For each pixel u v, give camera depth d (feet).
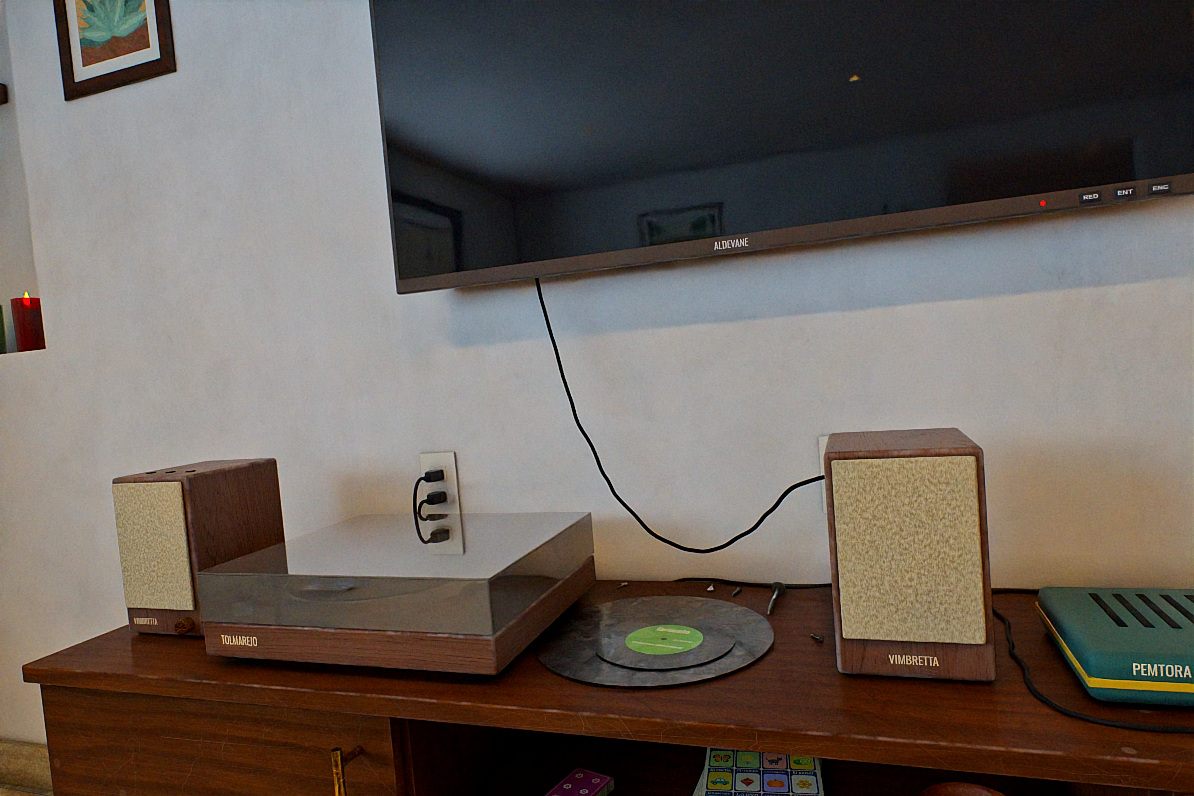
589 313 3.934
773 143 3.298
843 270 3.504
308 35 4.374
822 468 3.585
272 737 2.969
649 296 3.820
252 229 4.616
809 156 3.253
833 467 2.497
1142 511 3.184
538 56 3.627
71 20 4.966
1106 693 2.199
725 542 3.789
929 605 2.430
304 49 4.391
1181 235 3.064
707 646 2.889
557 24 3.583
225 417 4.801
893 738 2.153
